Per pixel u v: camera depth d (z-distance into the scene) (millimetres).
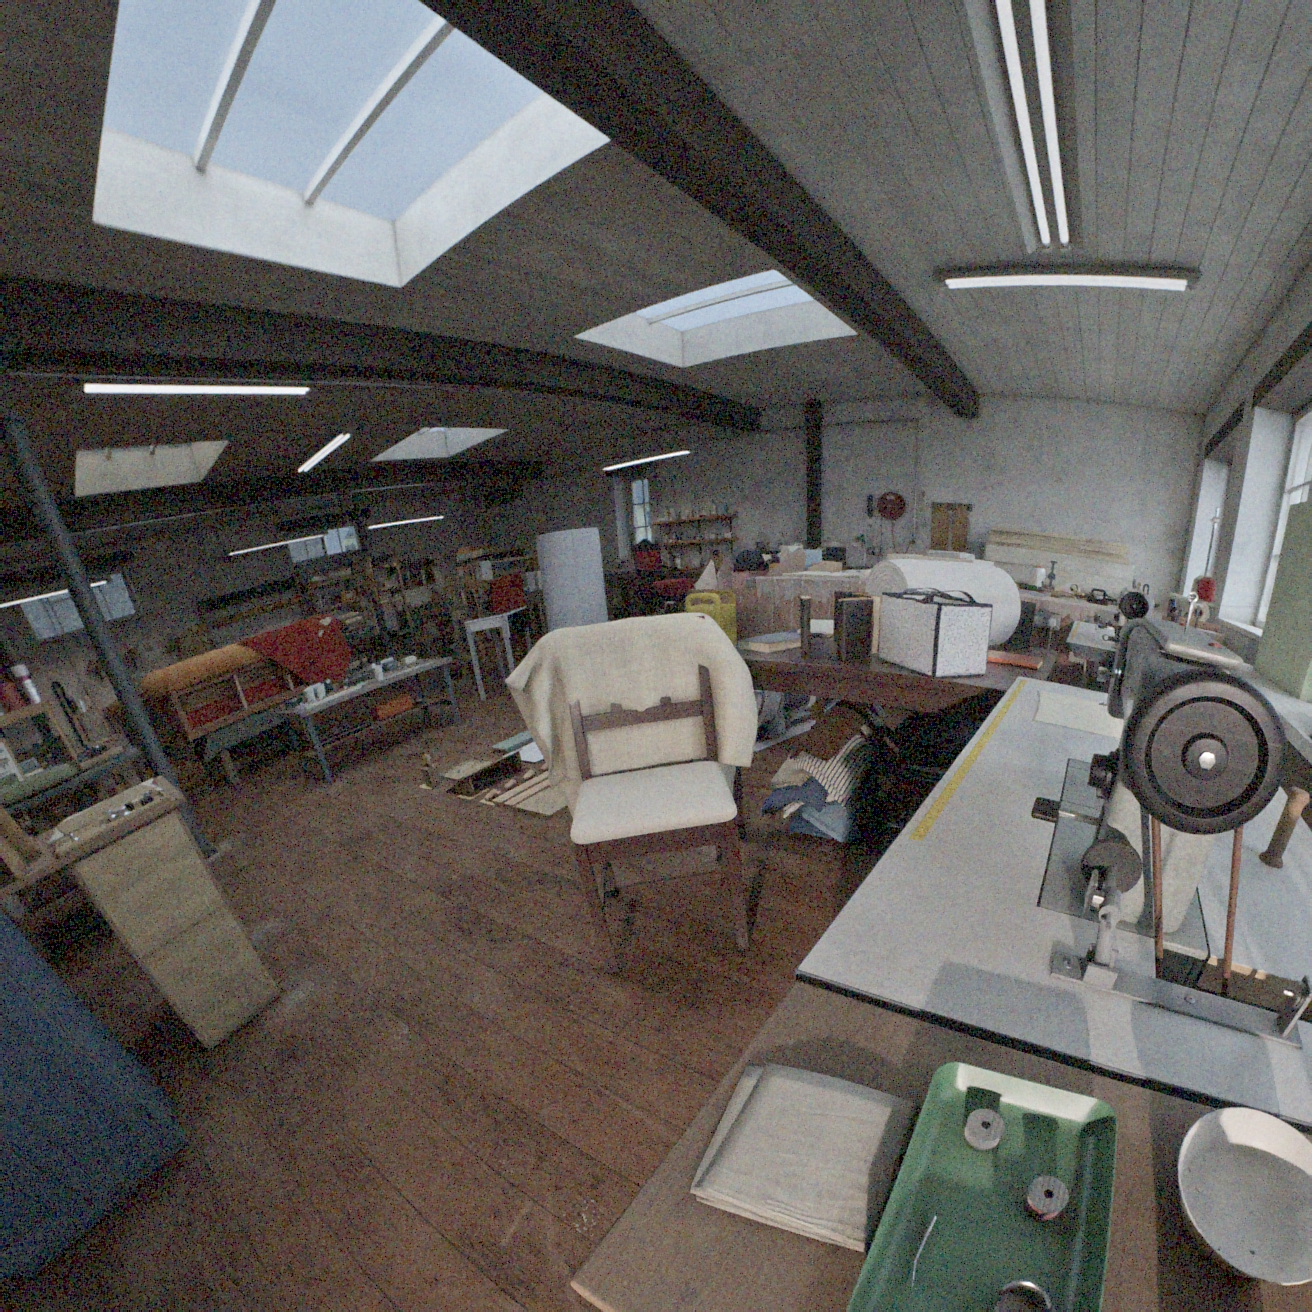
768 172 1256
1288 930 495
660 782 1515
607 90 726
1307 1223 245
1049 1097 330
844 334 3217
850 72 846
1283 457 2302
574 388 3361
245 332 1410
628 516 7279
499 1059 1315
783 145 1173
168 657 4647
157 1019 1290
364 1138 1078
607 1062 1329
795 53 780
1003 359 3433
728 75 847
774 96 939
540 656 1398
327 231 1245
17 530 2020
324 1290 773
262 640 3144
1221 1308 224
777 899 1897
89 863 826
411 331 2111
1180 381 3079
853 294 2132
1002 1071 369
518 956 1646
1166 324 2247
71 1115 663
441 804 2631
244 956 1301
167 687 2604
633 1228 278
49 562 3015
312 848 2302
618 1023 1436
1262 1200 269
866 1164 309
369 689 3096
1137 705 348
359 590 6681
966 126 1037
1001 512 5209
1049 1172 303
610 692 1516
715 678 1577
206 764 3468
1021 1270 257
